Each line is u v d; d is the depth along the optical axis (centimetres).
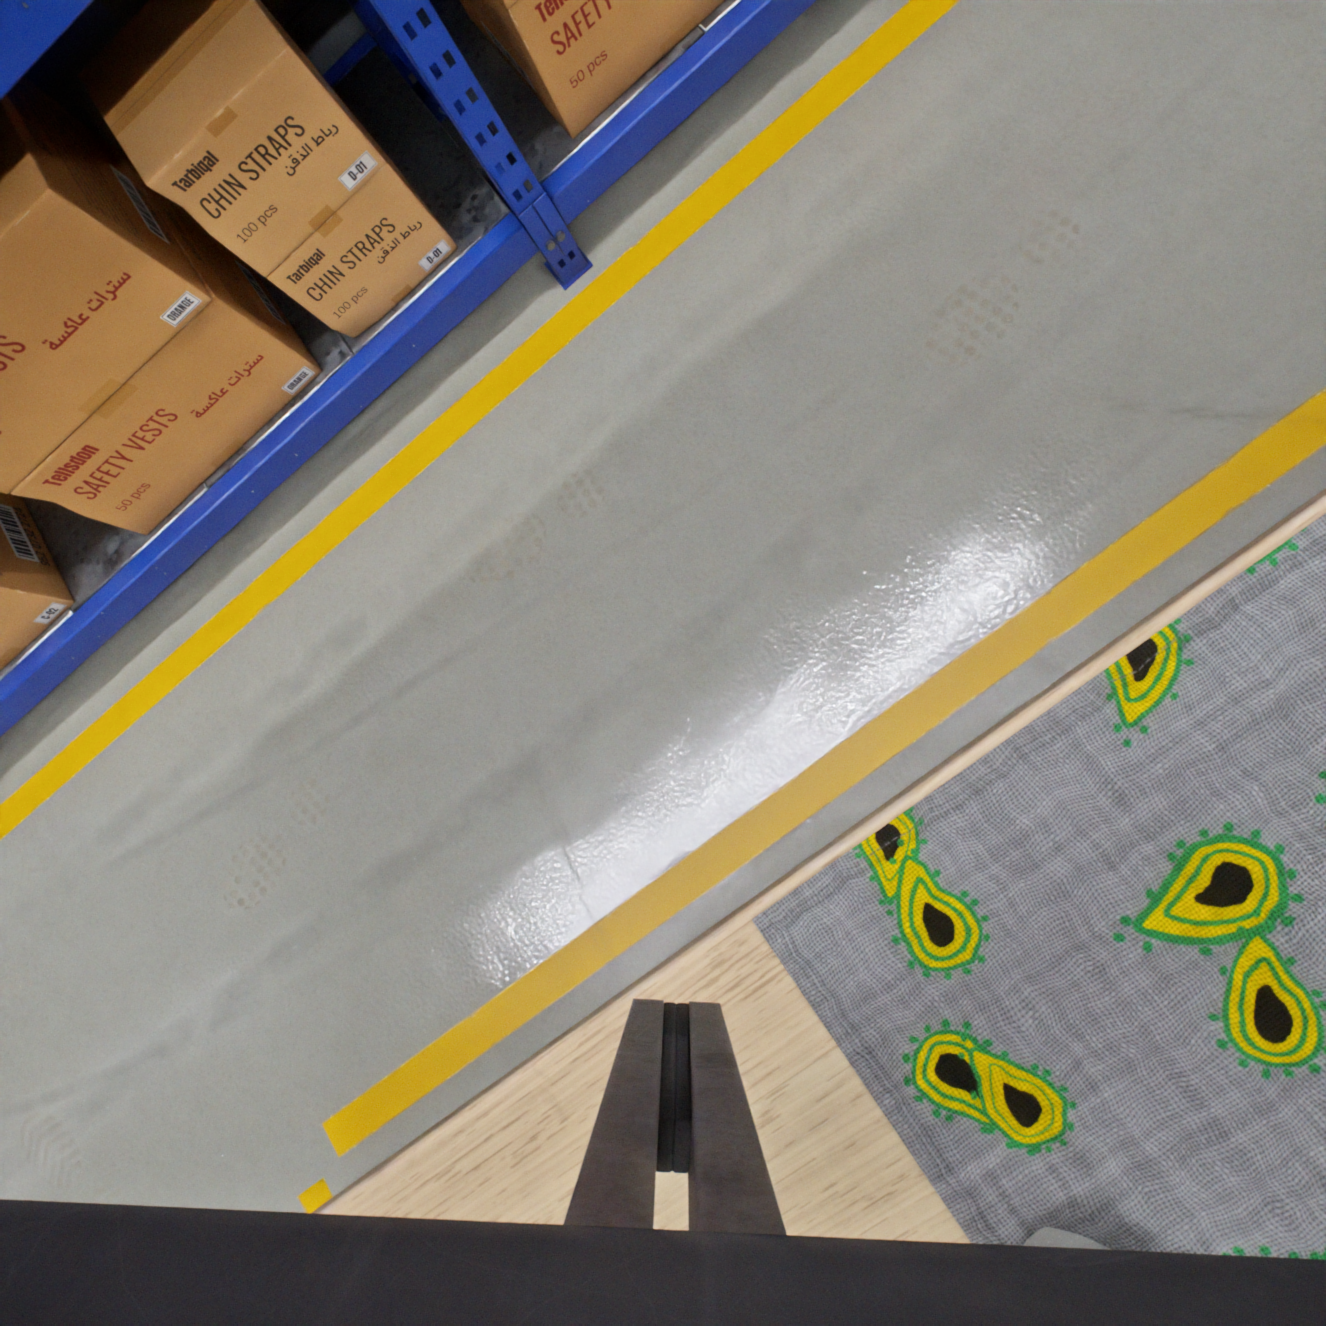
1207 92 104.2
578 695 118.0
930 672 105.5
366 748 126.4
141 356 99.0
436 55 86.3
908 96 114.7
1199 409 100.5
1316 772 20.8
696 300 119.9
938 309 110.3
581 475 121.7
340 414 120.2
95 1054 133.6
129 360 98.5
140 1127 129.8
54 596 122.3
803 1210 23.0
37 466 103.2
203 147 84.4
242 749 132.5
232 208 91.2
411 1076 118.3
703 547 115.5
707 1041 10.9
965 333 109.0
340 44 124.5
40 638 126.6
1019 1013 22.0
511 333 127.6
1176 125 104.8
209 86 83.3
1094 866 22.0
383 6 79.6
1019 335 107.1
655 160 124.2
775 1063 23.7
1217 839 21.3
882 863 23.4
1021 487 105.0
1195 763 21.6
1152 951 21.4
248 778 131.5
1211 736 21.6
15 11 64.7
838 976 23.4
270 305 117.5
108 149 101.5
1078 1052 21.6
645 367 120.9
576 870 115.2
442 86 89.3
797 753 108.9
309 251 100.9
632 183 124.8
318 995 123.9
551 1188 25.0
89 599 124.8
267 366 111.4
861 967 23.2
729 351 117.6
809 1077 23.4
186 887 132.4
